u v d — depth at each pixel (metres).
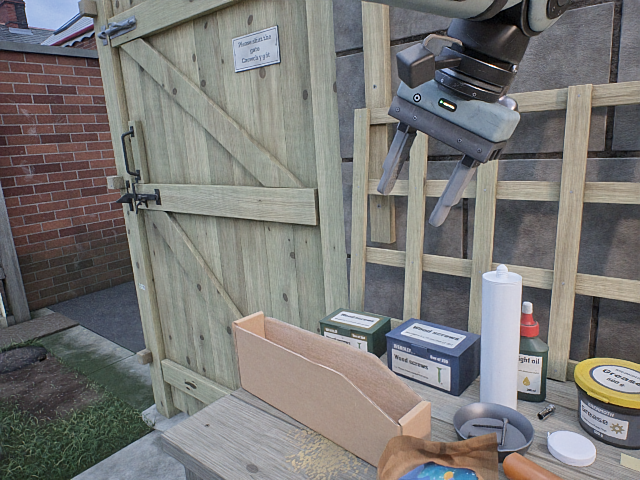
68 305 3.502
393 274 0.967
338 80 0.950
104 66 1.647
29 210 3.352
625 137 0.651
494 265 0.744
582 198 0.646
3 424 1.918
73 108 3.528
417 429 0.511
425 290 0.924
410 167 0.815
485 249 0.739
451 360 0.656
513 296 0.568
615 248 0.689
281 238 1.273
